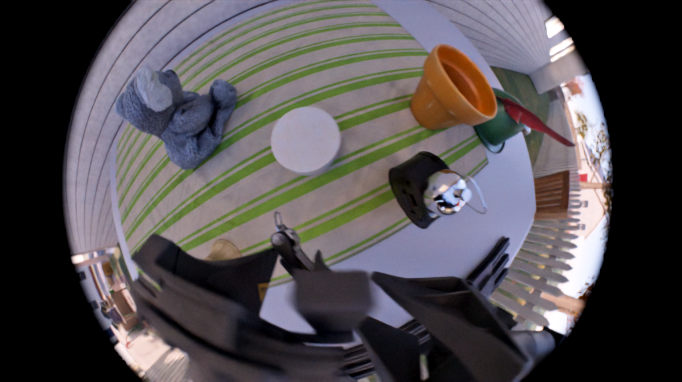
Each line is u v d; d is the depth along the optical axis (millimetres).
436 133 257
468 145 265
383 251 240
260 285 92
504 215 273
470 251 256
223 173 223
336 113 243
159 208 202
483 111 157
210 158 222
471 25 489
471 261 256
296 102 238
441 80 133
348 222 236
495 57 976
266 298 219
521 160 297
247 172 227
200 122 162
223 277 56
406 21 279
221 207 220
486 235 263
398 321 236
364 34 259
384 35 264
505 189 277
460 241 254
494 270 242
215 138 205
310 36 248
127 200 180
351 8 265
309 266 121
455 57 148
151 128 93
